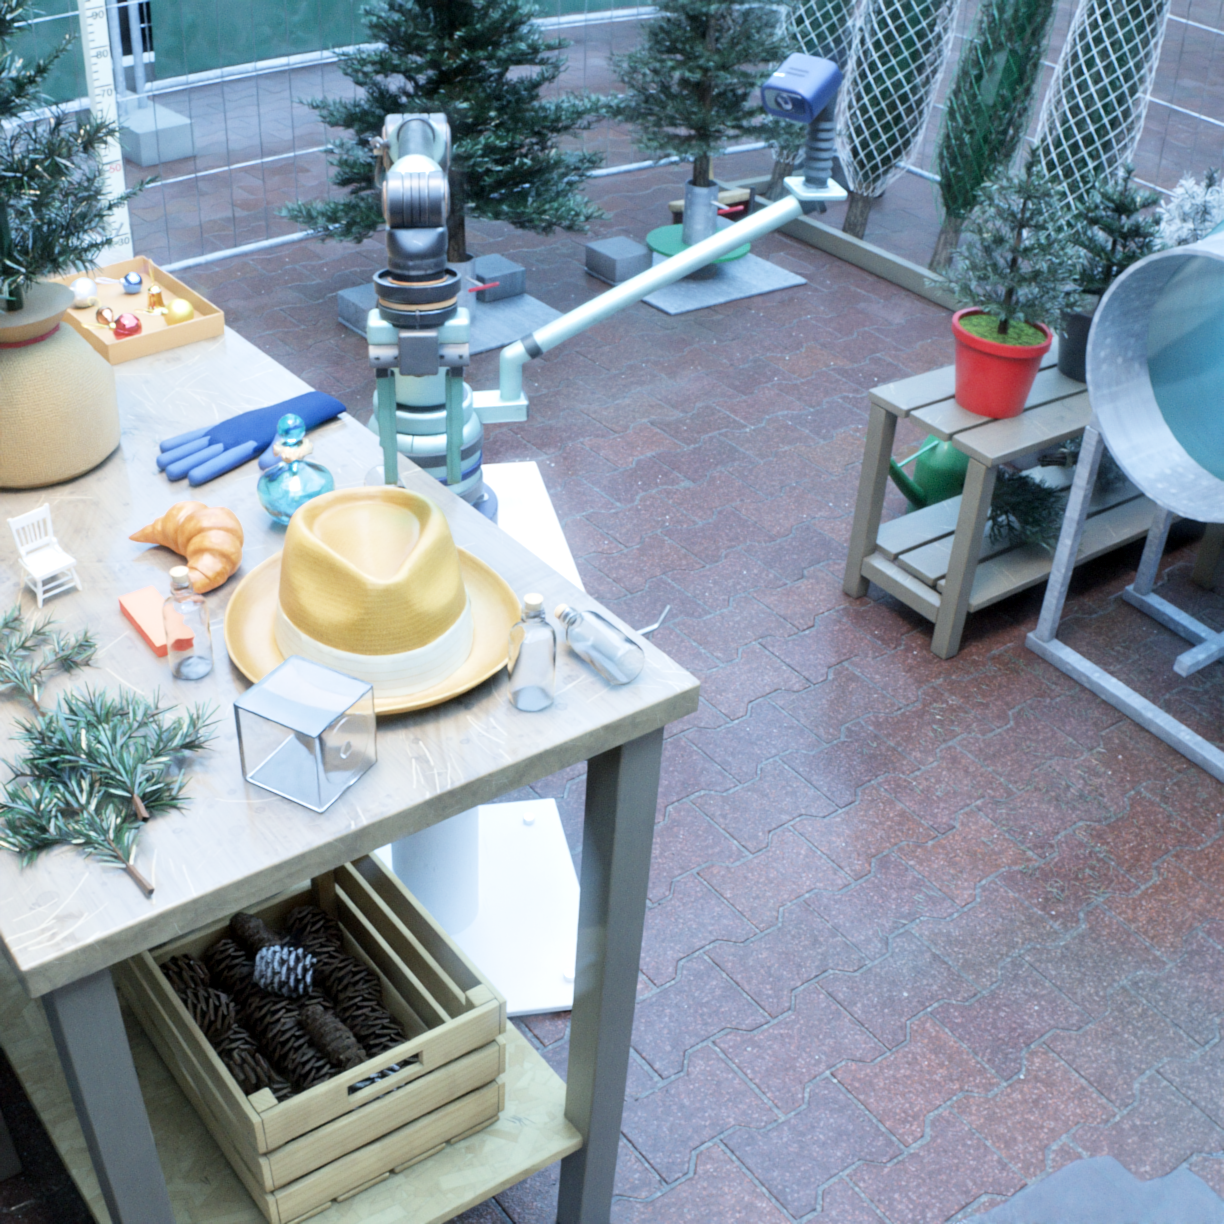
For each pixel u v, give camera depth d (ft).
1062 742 8.446
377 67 10.832
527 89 11.389
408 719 4.100
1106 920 7.354
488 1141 5.557
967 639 9.224
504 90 11.827
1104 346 7.145
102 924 3.528
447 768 3.942
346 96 19.047
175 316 6.027
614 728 4.115
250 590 4.529
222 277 13.928
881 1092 6.580
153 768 3.830
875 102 13.446
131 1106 4.005
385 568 4.097
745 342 12.625
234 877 3.648
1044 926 7.333
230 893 3.657
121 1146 4.077
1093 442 8.087
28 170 4.417
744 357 12.383
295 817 3.805
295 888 6.582
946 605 8.841
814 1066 6.706
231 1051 5.633
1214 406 7.963
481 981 5.245
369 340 3.841
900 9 12.934
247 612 4.467
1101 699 8.753
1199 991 6.964
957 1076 6.633
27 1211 6.160
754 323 12.948
